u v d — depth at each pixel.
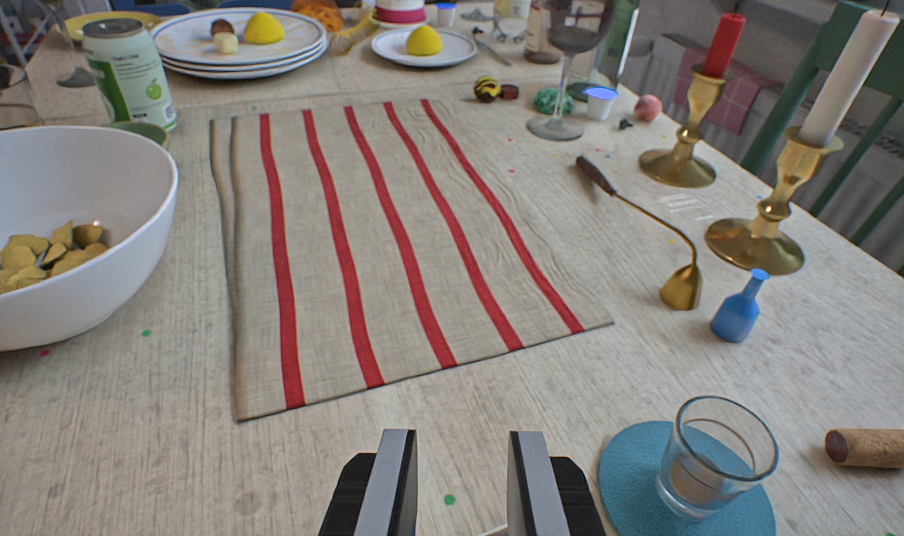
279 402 0.335
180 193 0.512
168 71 0.739
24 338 0.311
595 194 0.545
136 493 0.290
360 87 0.725
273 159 0.562
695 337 0.398
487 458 0.316
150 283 0.415
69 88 0.681
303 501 0.291
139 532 0.274
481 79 0.690
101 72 0.525
